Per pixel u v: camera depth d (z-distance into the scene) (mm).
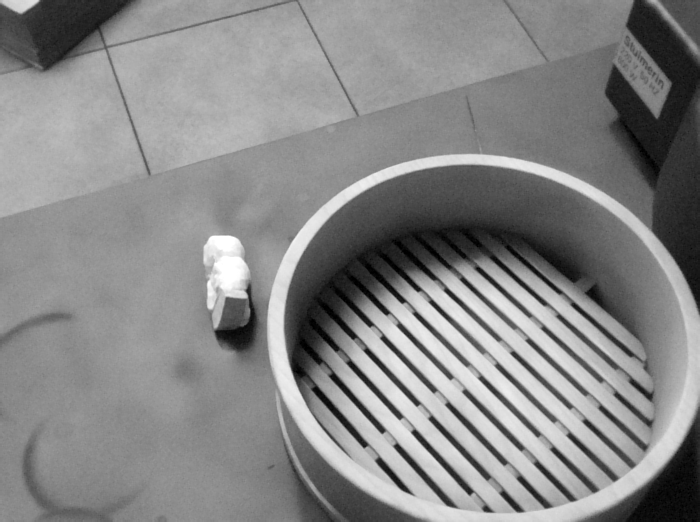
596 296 513
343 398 465
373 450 452
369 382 488
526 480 442
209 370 492
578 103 601
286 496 453
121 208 553
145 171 1244
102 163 1252
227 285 485
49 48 1337
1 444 469
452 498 436
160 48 1377
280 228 545
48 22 1310
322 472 414
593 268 501
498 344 482
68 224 546
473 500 438
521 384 470
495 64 1359
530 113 597
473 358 478
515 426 457
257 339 503
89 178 1237
